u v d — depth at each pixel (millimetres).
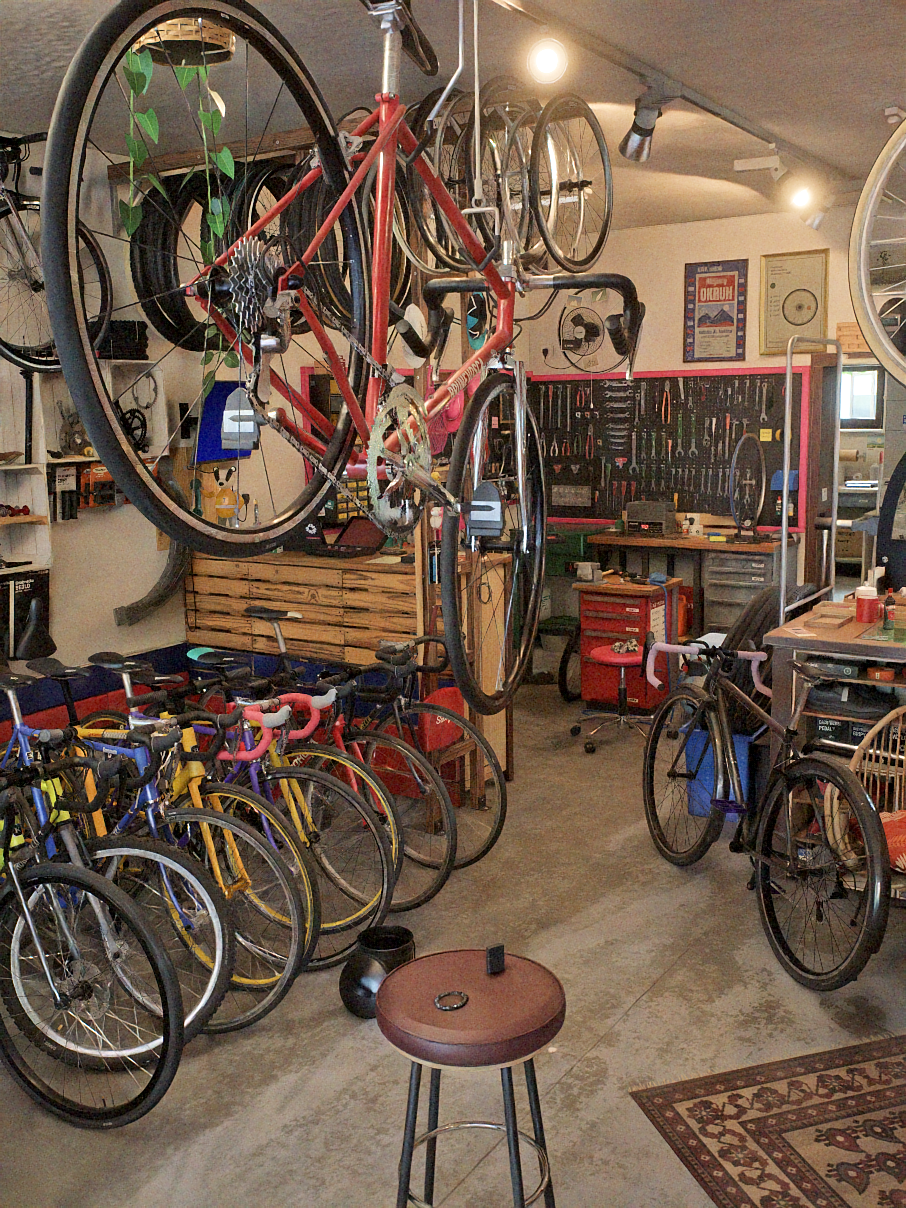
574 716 6746
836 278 7448
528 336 8729
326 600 5478
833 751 4252
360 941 3599
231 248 1510
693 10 3599
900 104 4829
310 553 5588
